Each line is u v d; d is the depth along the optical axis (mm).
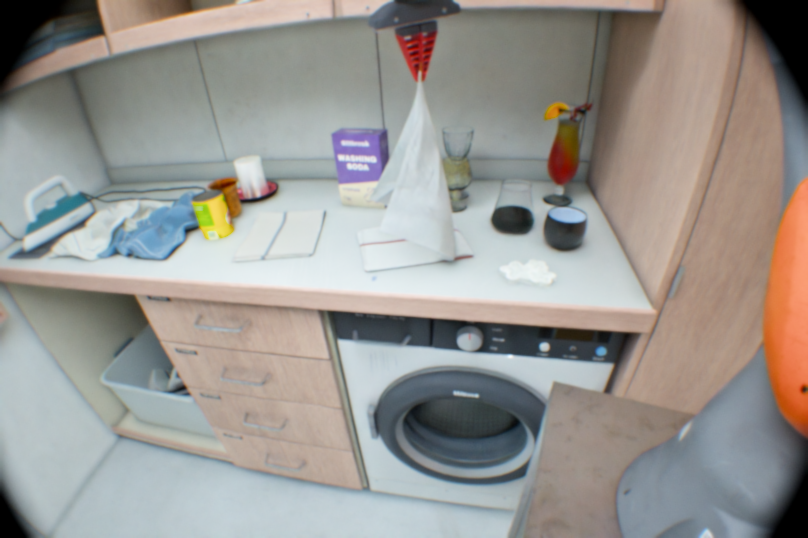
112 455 1441
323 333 835
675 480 394
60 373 1248
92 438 1379
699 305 621
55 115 1150
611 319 635
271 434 1139
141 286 814
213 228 920
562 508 490
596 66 928
